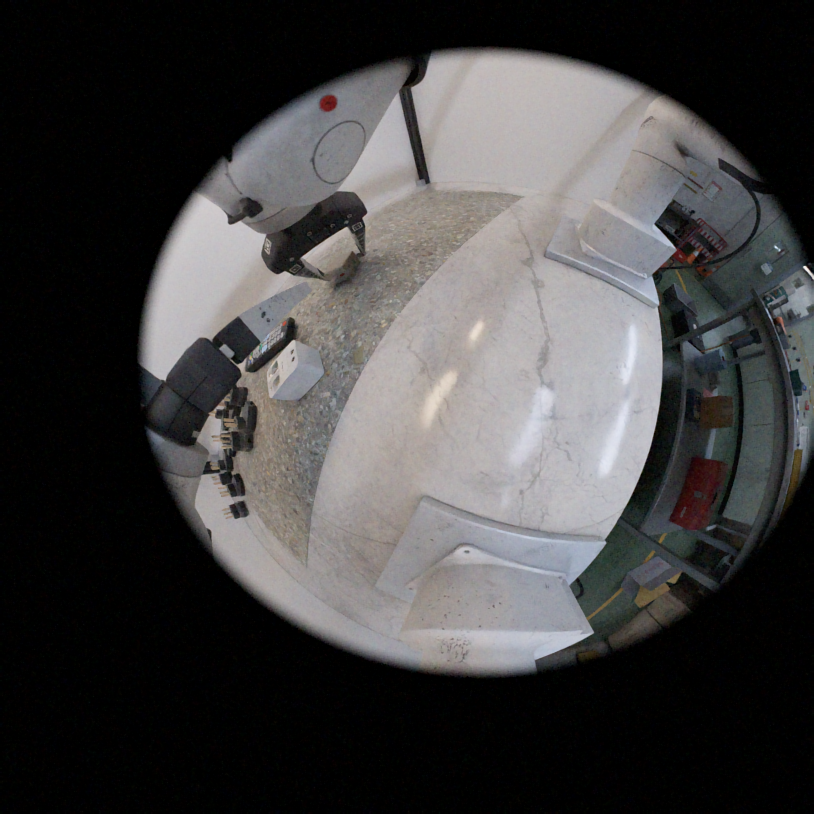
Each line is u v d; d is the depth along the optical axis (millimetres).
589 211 154
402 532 98
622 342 160
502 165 287
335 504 102
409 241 223
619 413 135
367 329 167
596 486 113
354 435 131
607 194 257
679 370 871
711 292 1249
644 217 105
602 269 181
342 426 133
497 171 314
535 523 104
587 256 189
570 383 147
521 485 118
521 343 160
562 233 209
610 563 407
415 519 94
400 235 233
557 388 145
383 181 276
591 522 98
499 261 199
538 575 62
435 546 84
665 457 670
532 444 130
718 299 1207
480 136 191
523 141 186
